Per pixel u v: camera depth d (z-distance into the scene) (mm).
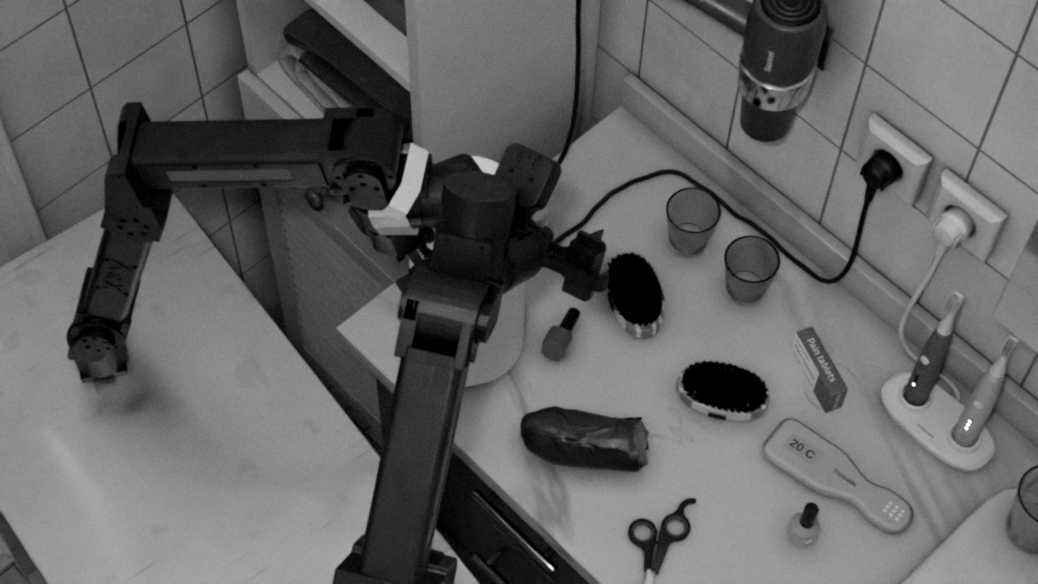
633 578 1948
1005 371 1882
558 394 2066
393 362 2086
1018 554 1950
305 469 1996
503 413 2052
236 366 2063
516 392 2067
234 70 2425
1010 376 2021
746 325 2117
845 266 2072
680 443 2034
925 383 1992
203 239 2154
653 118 2241
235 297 2112
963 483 2012
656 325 2093
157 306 2105
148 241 1760
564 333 2073
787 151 2086
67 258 2138
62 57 2149
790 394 2069
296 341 2955
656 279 2110
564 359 2090
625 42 2214
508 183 1487
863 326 2118
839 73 1916
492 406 2057
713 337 2108
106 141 2323
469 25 2000
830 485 1992
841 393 2024
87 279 1947
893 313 2094
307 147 1653
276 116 2364
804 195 2116
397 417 1439
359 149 1636
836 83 1931
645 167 2236
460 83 2072
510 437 2036
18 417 2026
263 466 1997
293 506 1972
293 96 2364
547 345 2067
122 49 2222
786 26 1777
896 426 2049
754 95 1872
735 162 2174
